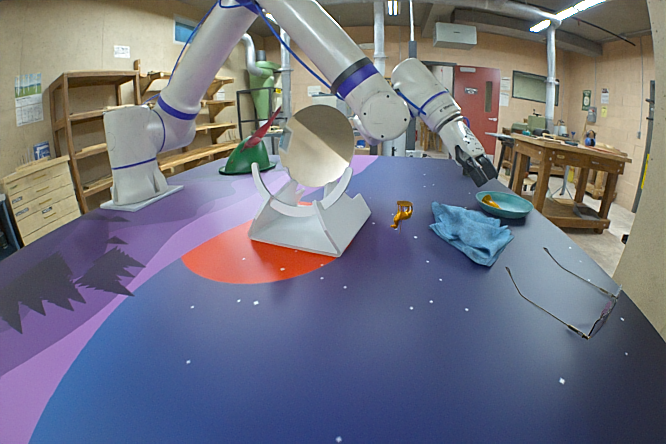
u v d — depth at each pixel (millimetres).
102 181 1664
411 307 281
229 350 221
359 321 264
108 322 224
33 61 878
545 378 164
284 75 2594
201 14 2856
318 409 169
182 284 314
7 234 847
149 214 565
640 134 2134
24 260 303
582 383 144
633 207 2406
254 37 4431
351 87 480
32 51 827
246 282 327
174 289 302
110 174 1912
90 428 101
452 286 312
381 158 1173
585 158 1696
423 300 291
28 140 1049
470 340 226
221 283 323
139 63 2044
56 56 1096
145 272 332
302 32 450
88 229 474
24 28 640
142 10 1874
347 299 299
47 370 129
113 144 558
